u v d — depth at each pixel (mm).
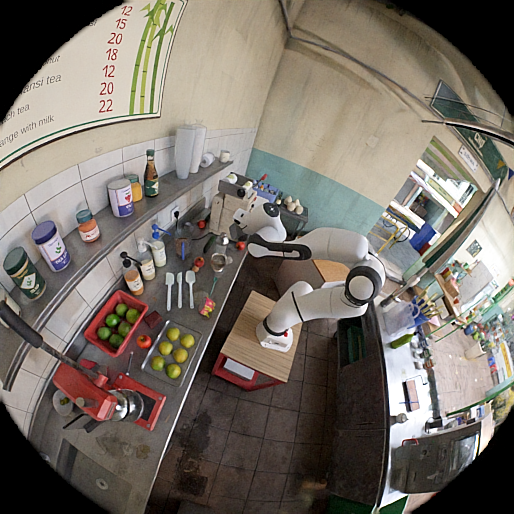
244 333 912
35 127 145
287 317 619
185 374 665
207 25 393
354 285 431
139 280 809
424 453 434
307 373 1625
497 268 2174
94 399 232
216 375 1398
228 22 462
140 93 409
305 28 1080
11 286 210
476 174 1482
